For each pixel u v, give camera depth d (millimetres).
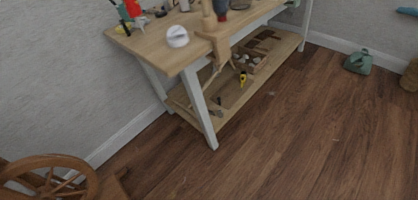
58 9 560
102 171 1000
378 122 933
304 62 1455
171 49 465
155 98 1187
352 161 814
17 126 589
